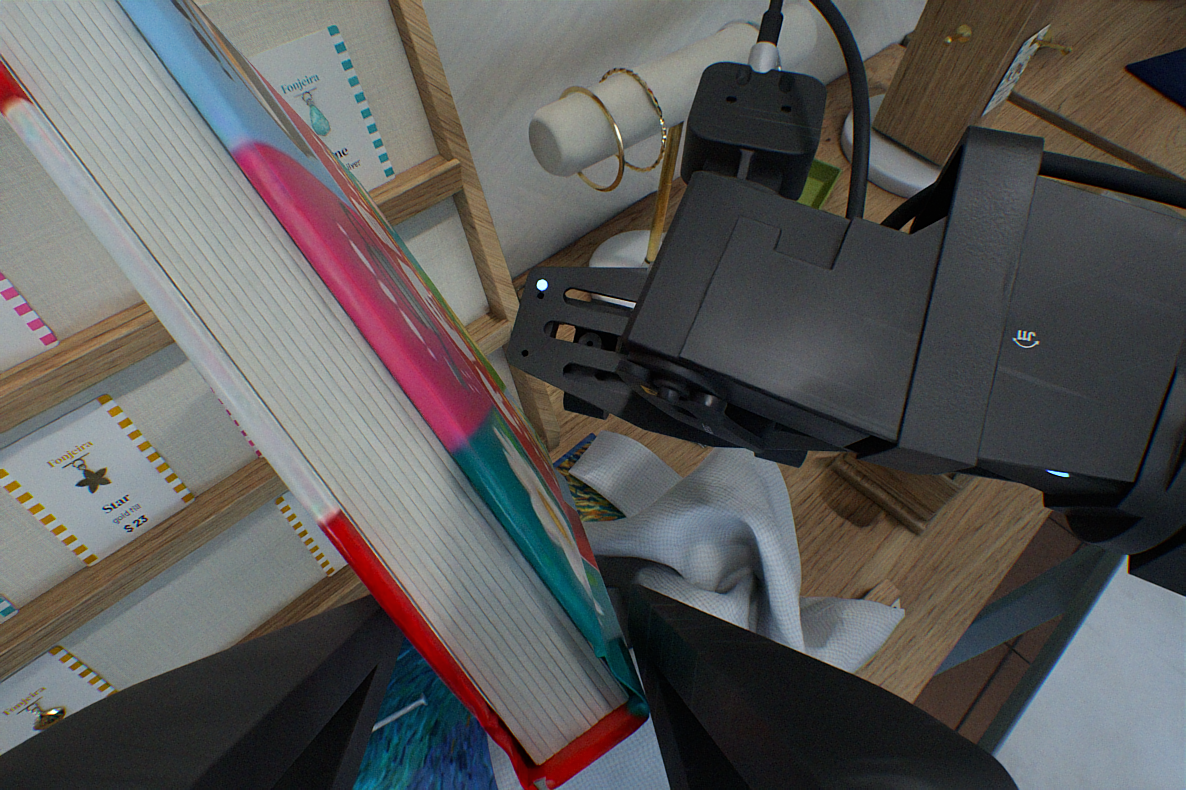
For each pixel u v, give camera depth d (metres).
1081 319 0.144
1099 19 0.981
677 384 0.171
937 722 0.078
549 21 0.480
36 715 0.374
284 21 0.324
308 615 0.447
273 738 0.080
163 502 0.373
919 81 0.693
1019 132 0.818
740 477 0.412
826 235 0.158
